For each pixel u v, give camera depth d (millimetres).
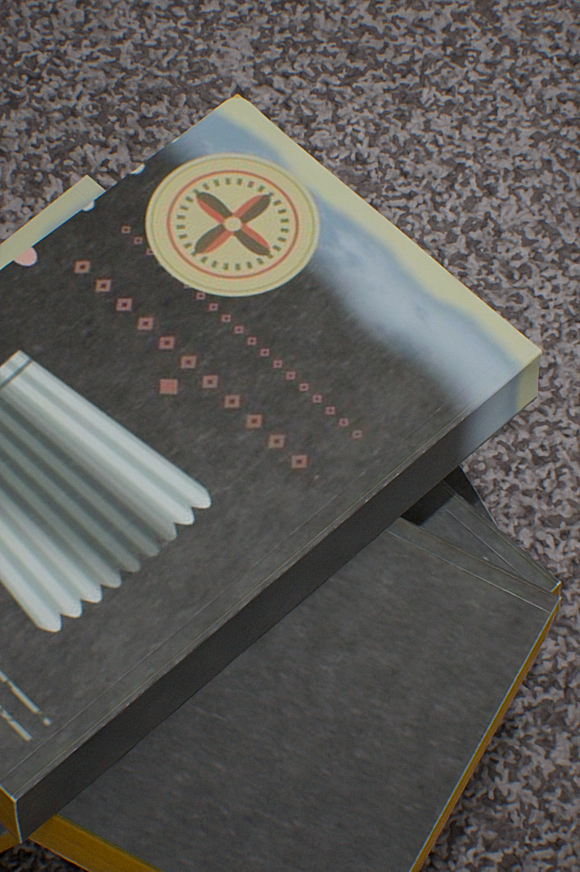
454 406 586
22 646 546
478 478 688
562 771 650
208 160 619
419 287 603
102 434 576
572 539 681
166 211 610
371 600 580
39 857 636
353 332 595
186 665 551
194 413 580
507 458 691
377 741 561
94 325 592
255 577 558
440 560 587
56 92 744
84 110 741
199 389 584
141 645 548
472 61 753
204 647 553
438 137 740
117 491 568
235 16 758
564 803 646
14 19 755
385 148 738
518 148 739
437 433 581
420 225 726
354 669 570
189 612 553
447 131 741
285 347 592
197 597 555
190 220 609
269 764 556
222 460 574
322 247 607
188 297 597
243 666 569
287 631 574
